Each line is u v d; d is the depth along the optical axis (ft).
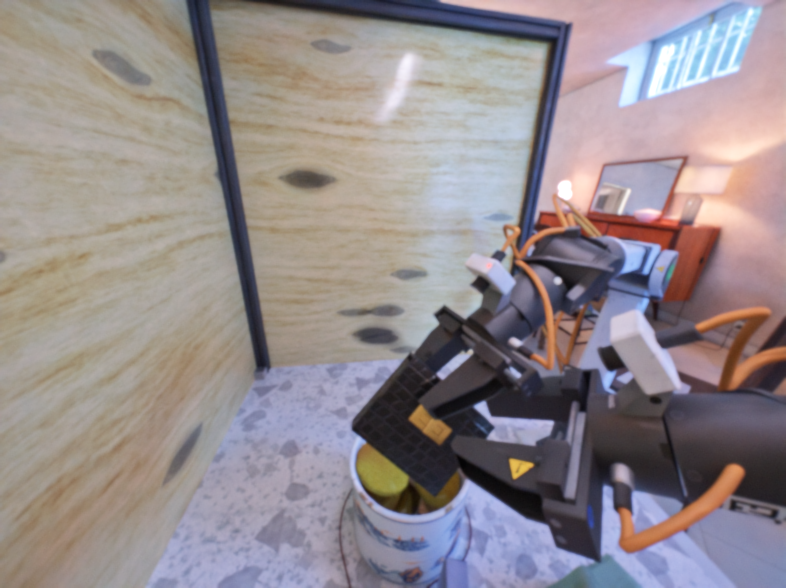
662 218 9.305
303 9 1.855
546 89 2.242
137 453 1.222
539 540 1.464
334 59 1.978
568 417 0.750
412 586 1.277
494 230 2.642
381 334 2.848
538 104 2.305
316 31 1.907
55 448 0.897
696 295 8.932
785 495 0.401
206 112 1.882
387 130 2.193
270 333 2.646
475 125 2.284
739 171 7.846
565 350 7.794
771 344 3.539
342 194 2.308
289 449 1.922
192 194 1.692
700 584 1.318
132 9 1.268
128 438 1.178
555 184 14.924
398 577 1.250
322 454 1.895
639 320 0.515
